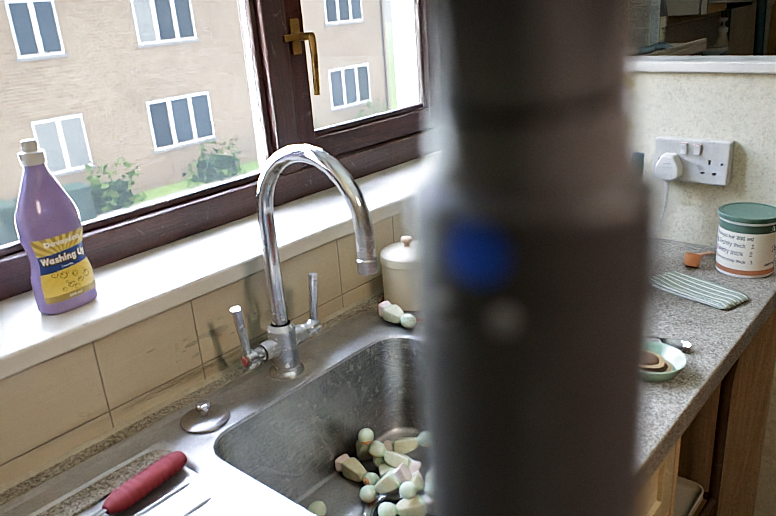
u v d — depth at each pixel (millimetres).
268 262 1006
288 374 1058
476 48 77
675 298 1231
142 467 883
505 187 81
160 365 1002
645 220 83
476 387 90
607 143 80
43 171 882
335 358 1109
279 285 1022
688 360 1032
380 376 1174
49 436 894
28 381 861
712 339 1086
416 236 92
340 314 1267
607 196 81
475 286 85
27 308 952
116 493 804
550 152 78
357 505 1041
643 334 90
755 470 1513
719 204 1416
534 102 77
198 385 1058
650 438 865
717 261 1330
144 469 844
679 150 1403
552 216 79
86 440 935
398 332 1179
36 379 868
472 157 82
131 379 970
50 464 899
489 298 84
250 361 1007
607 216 80
